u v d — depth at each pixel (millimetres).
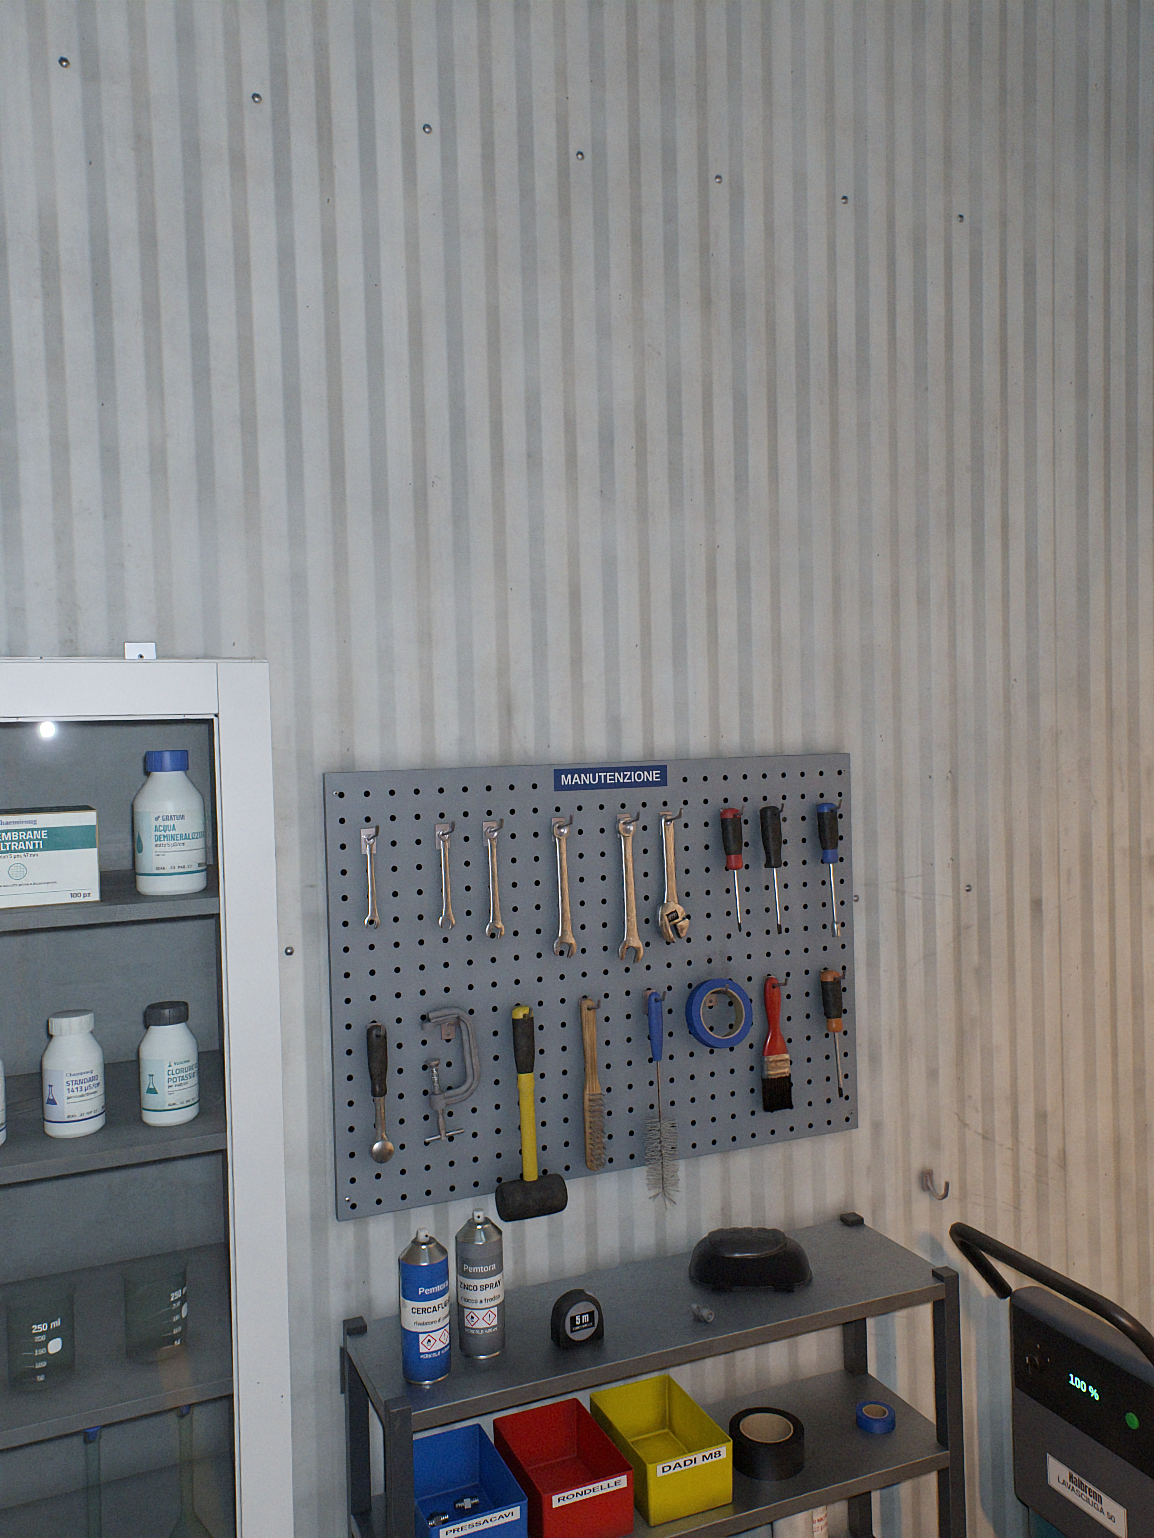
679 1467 1816
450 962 1914
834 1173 2223
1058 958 2417
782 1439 1928
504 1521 1712
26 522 1690
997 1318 2373
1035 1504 2128
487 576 1947
